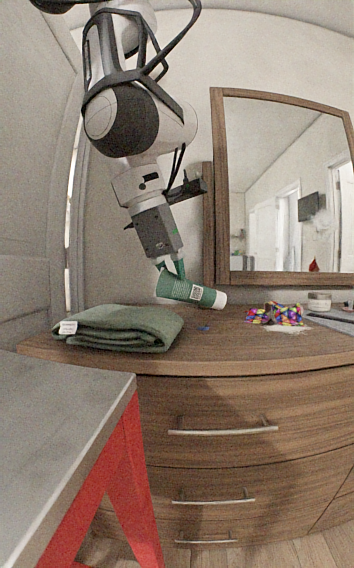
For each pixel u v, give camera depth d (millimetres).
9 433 74
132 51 220
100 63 158
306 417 284
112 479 142
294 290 754
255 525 315
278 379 282
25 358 171
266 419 288
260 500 305
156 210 342
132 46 206
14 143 408
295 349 298
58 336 334
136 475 143
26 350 292
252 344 334
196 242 762
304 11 519
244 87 694
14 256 496
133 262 780
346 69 624
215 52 679
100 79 163
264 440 291
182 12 648
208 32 662
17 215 488
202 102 714
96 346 312
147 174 313
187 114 247
